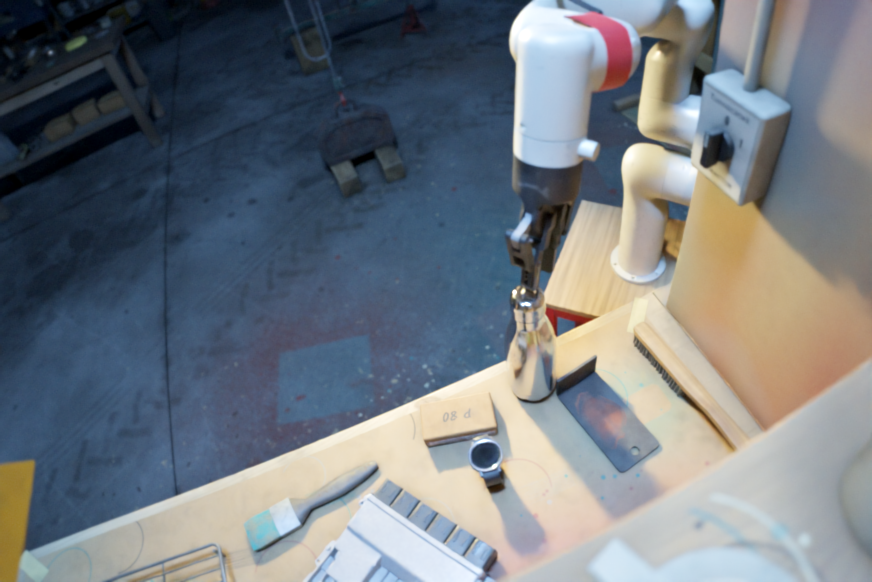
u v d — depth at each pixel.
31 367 2.205
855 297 0.453
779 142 0.472
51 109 4.443
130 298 2.390
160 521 0.750
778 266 0.554
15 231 3.063
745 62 0.479
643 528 0.260
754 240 0.580
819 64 0.395
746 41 0.464
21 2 4.577
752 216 0.568
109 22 3.022
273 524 0.711
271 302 2.207
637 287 1.108
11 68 2.732
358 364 1.932
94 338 2.256
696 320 0.778
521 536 0.666
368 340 1.995
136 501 1.683
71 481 1.769
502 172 2.504
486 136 2.717
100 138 3.687
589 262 1.175
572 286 1.140
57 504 1.710
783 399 0.623
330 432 1.767
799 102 0.434
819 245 0.479
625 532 0.260
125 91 3.007
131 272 2.518
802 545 0.234
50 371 2.167
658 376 0.782
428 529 0.655
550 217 0.569
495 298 2.025
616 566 0.247
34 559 0.728
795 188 0.484
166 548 0.719
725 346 0.723
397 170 2.554
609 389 0.780
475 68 3.227
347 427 1.770
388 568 0.643
